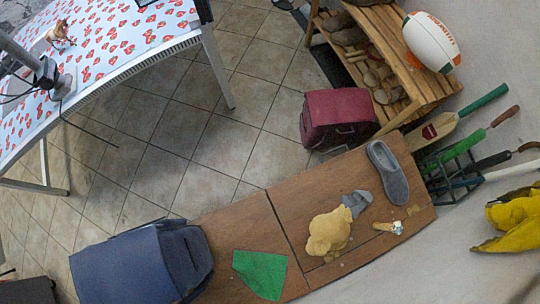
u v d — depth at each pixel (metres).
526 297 0.138
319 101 0.994
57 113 0.621
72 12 0.726
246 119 1.382
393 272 0.640
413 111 0.811
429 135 1.026
